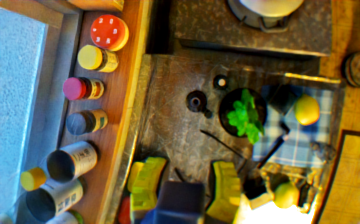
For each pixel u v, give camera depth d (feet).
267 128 1.491
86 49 1.305
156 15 2.140
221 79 1.533
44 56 1.631
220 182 0.442
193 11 1.994
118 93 1.478
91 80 1.417
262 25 1.350
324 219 2.160
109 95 1.511
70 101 1.674
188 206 0.278
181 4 2.067
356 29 2.378
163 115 2.044
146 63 1.919
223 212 0.353
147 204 0.434
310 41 1.354
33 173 1.032
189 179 1.794
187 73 1.975
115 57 1.451
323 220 2.166
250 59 2.082
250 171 1.504
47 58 1.660
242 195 1.495
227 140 1.674
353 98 2.305
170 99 2.030
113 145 1.439
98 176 1.458
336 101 1.171
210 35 1.880
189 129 1.884
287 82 1.451
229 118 1.418
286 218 1.217
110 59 1.374
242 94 1.293
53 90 1.717
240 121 1.223
